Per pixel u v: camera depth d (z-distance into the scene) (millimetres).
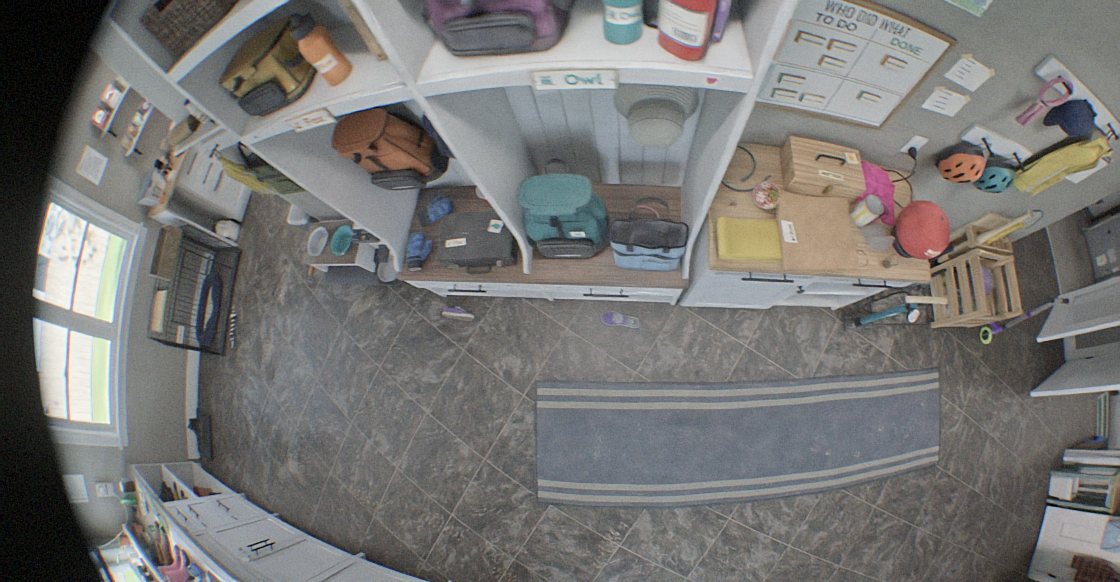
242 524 1048
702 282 1386
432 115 613
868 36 683
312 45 400
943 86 781
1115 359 1332
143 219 898
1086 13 276
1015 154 926
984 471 1762
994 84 691
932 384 1883
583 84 567
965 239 1805
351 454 1621
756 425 1797
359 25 430
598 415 1774
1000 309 1687
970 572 1576
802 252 1149
